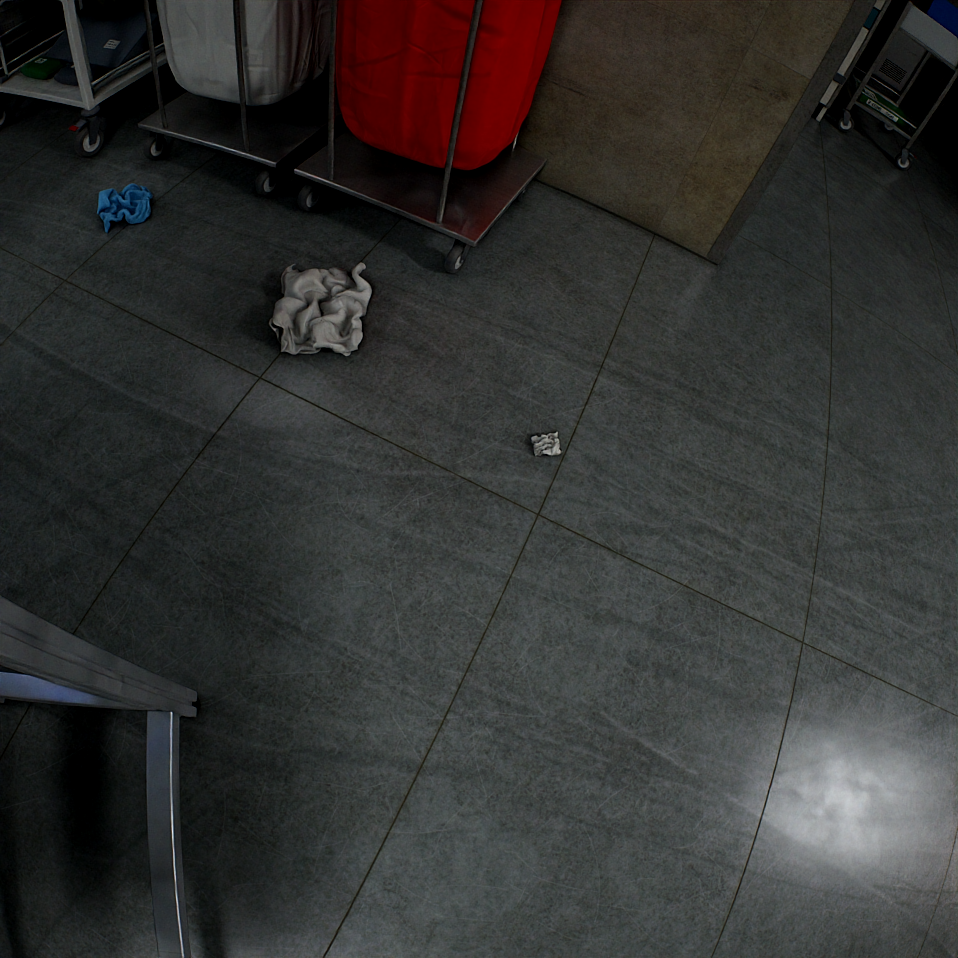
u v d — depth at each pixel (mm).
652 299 1401
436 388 1157
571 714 901
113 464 964
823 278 1630
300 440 1053
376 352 1176
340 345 1137
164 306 1147
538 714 893
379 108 1074
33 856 628
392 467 1059
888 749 938
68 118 1452
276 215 1330
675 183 1391
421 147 1133
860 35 1901
